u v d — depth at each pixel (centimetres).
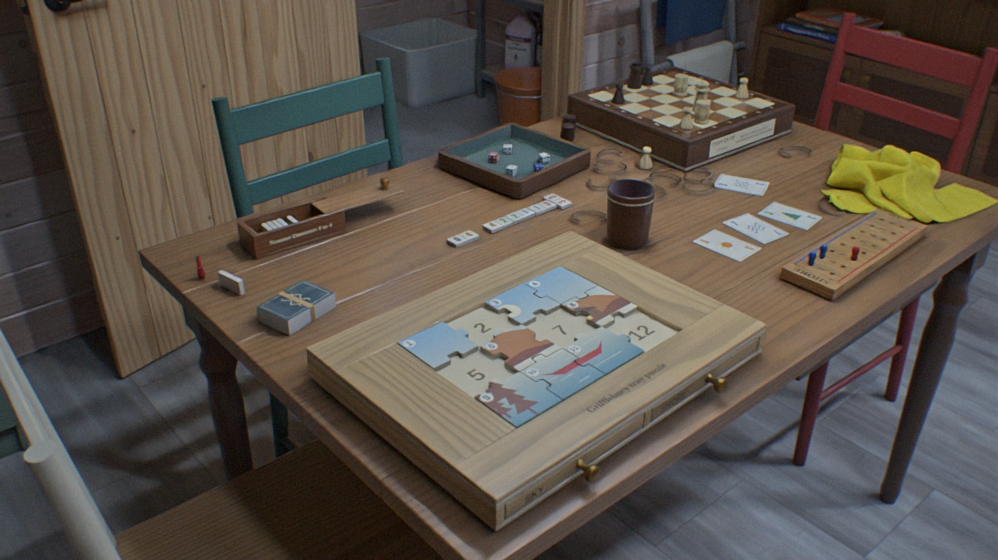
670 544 186.4
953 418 221.5
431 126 391.5
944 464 207.1
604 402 101.3
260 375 115.9
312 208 148.1
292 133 254.6
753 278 134.5
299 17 243.4
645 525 191.0
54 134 225.2
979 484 201.3
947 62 191.7
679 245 143.4
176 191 228.3
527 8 377.4
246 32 230.6
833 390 202.8
